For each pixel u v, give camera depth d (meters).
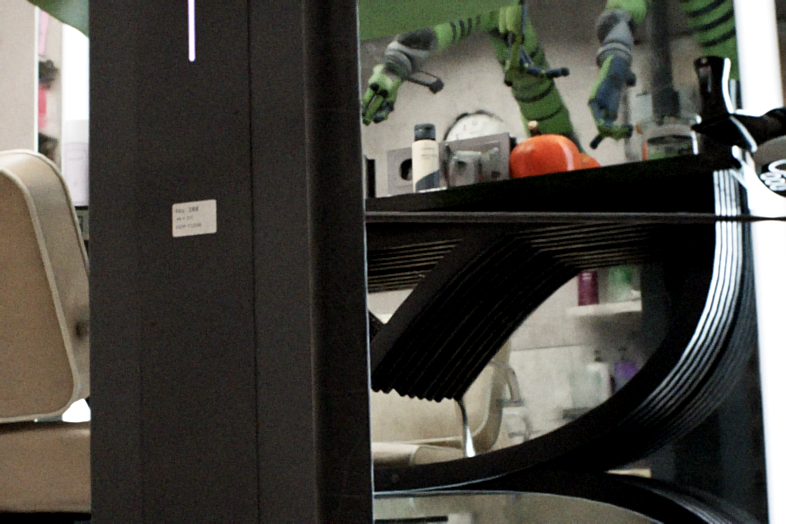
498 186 2.163
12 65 3.048
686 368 2.153
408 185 2.514
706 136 2.085
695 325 2.072
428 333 2.366
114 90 1.440
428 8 1.677
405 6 1.669
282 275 1.355
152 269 1.402
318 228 0.722
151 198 1.411
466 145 2.468
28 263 1.848
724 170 2.002
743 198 2.178
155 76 1.423
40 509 1.960
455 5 1.668
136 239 1.414
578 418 2.145
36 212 1.832
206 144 1.395
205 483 1.360
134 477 1.390
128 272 1.414
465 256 2.256
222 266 1.376
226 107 1.391
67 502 1.907
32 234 1.835
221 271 1.376
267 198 1.369
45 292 1.855
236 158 1.382
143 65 1.429
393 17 1.705
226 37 1.399
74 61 2.926
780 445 2.194
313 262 0.724
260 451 1.346
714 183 2.077
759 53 2.261
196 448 1.367
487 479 2.212
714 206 2.074
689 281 2.082
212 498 1.356
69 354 1.870
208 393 1.368
